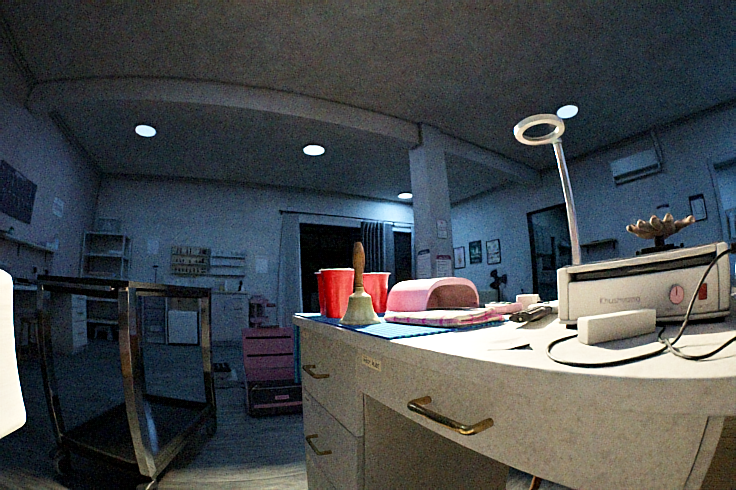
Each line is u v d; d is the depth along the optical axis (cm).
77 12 107.8
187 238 456.1
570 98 241.0
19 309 171.8
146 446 70.7
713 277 14.4
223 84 241.7
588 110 253.0
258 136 353.2
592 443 13.9
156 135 316.7
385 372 41.5
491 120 310.8
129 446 82.0
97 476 67.7
